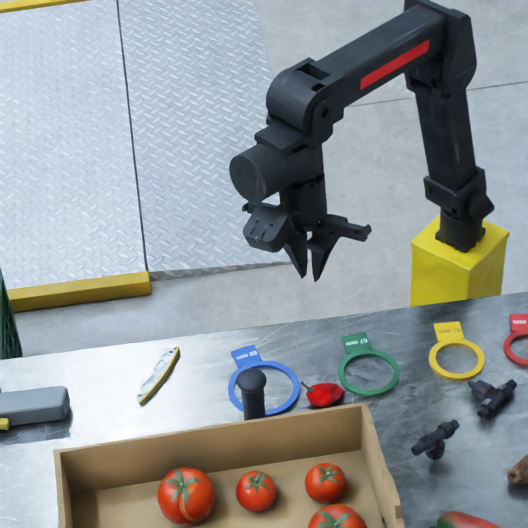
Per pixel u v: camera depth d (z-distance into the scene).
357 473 1.709
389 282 3.190
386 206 3.379
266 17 4.036
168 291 3.263
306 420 1.682
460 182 1.842
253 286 3.238
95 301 3.267
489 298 1.900
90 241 3.373
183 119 3.697
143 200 3.461
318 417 1.680
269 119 1.578
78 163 3.600
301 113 1.512
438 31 1.616
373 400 1.796
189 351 1.901
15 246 3.396
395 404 1.787
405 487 1.691
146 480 1.738
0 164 3.640
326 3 4.047
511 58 3.741
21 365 1.923
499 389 1.755
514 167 3.421
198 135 3.643
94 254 3.337
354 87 1.557
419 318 1.890
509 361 1.815
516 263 3.182
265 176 1.529
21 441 1.823
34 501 1.749
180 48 3.941
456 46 1.629
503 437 1.727
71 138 3.681
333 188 3.452
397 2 4.003
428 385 1.803
